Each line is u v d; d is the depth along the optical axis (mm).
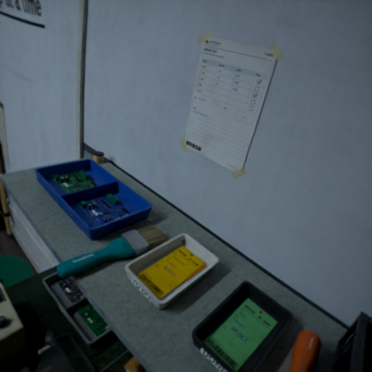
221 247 518
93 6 654
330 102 357
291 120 399
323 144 377
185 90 522
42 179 555
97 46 680
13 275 1091
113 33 626
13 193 540
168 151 596
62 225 488
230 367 300
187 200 593
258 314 393
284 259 464
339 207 383
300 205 422
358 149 348
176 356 321
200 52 476
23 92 1118
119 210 547
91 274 406
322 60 350
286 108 400
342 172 369
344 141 358
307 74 368
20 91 1142
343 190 373
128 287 398
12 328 539
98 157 725
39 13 857
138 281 385
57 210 522
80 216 514
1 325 534
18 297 712
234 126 465
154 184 659
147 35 554
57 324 671
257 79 418
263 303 408
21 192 549
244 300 413
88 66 729
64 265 390
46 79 931
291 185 424
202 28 462
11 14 1006
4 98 1330
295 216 432
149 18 539
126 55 613
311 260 431
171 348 329
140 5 546
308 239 426
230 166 491
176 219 569
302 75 373
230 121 468
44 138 1063
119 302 373
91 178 644
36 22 888
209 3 441
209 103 489
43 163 1136
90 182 622
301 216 425
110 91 688
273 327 377
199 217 580
